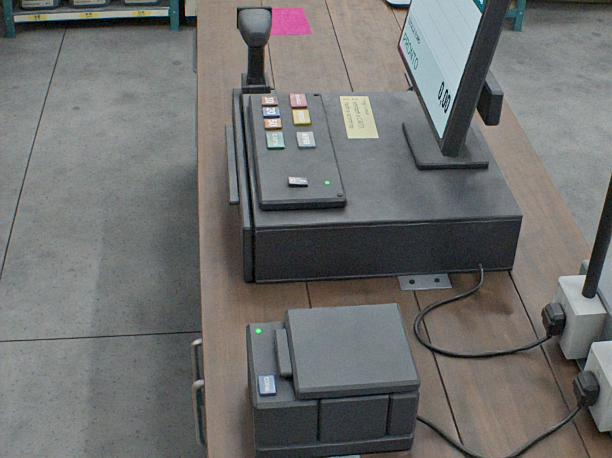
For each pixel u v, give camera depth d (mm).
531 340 1372
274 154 1471
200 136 1737
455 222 1420
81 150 3387
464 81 1304
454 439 1191
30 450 2238
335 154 1496
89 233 2988
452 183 1490
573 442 1216
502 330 1384
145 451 2293
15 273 2782
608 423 1205
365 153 1536
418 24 1534
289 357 1118
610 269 1350
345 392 1087
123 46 4126
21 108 3597
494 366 1319
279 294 1395
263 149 1480
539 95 4131
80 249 2916
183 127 3592
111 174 3279
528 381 1302
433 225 1413
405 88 1979
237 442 1154
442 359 1320
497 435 1213
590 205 3446
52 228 2987
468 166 1528
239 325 1330
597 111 4070
